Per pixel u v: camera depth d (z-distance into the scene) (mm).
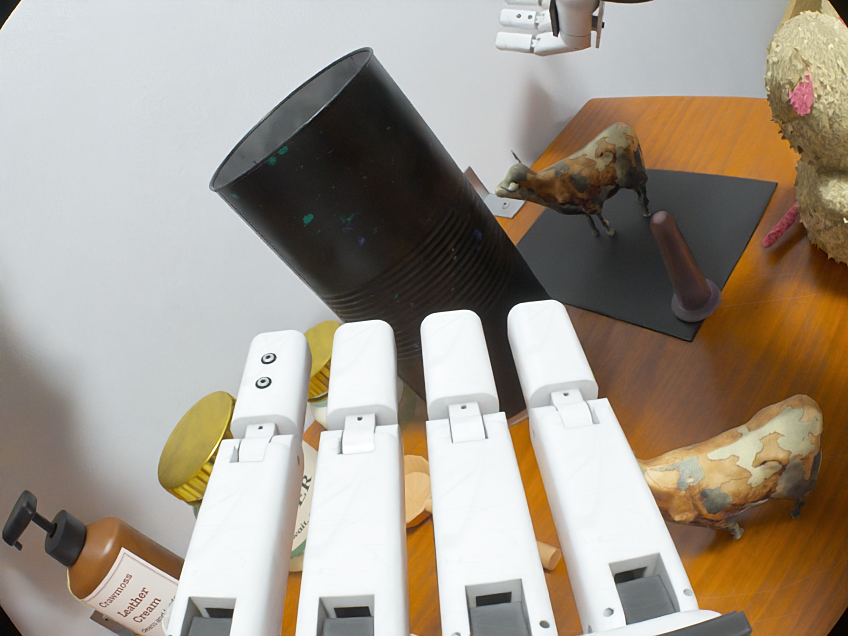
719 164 370
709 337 291
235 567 81
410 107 269
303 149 234
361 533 86
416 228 266
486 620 72
